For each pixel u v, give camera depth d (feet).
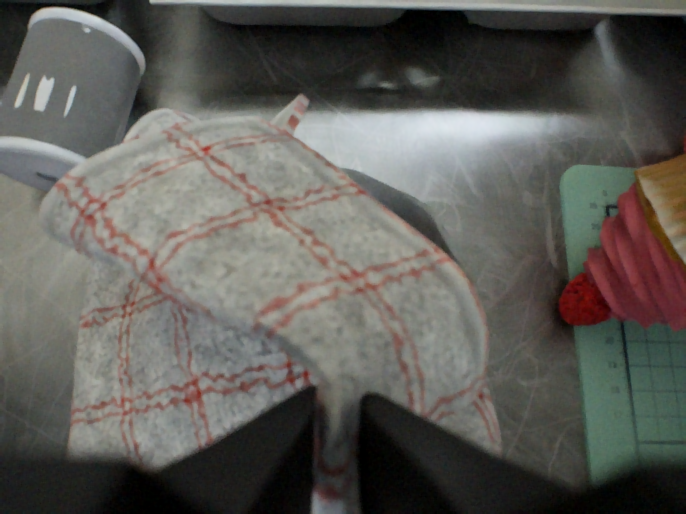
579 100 0.819
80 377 0.577
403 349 0.322
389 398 0.287
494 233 0.742
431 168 0.762
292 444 0.209
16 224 0.686
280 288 0.314
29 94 0.588
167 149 0.468
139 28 0.787
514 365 0.691
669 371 0.698
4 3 0.779
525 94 0.813
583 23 0.816
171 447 0.494
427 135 0.777
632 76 0.842
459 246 0.732
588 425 0.668
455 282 0.390
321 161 0.488
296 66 0.791
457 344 0.361
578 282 0.664
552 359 0.698
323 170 0.474
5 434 0.614
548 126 0.800
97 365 0.566
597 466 0.654
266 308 0.301
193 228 0.371
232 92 0.769
